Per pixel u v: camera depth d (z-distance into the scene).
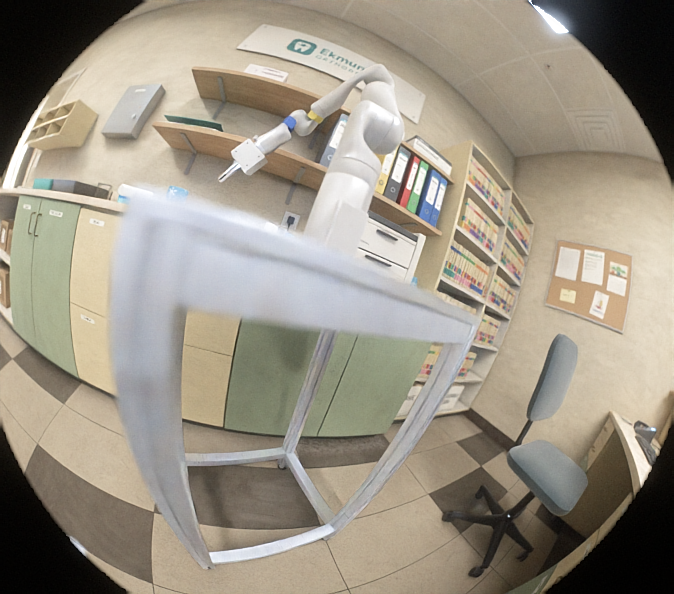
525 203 1.531
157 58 0.398
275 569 0.289
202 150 0.785
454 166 1.108
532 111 0.853
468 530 0.495
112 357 0.074
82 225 0.375
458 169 1.073
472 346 1.887
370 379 0.949
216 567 0.216
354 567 0.349
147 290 0.085
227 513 0.449
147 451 0.094
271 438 0.928
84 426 0.355
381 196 0.930
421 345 1.005
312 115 0.551
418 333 0.225
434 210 1.052
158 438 0.098
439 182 1.015
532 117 0.919
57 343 0.382
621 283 0.585
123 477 0.325
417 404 0.379
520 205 1.314
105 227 0.429
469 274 1.228
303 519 0.537
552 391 0.532
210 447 0.712
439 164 1.017
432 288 1.132
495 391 1.526
